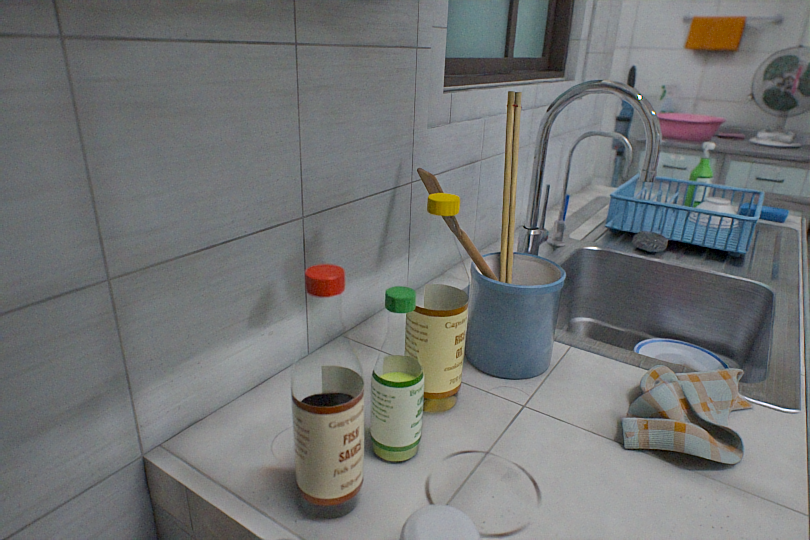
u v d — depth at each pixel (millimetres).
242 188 592
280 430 612
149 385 554
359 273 816
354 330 831
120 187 478
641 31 3062
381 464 568
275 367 709
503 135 1129
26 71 399
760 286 1054
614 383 721
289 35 594
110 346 507
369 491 533
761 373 802
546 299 681
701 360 1095
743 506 531
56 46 411
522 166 1259
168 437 590
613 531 499
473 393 690
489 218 1173
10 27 384
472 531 420
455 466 569
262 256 641
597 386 713
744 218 1154
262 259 643
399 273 914
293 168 649
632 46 3110
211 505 514
